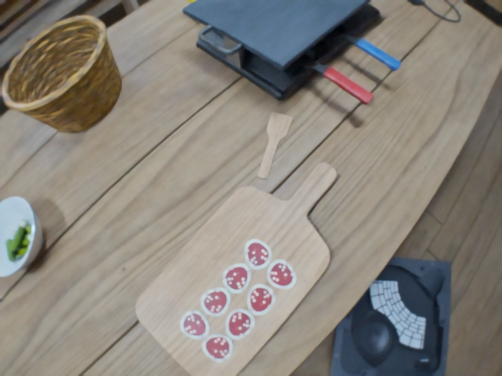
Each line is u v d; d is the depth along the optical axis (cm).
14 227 40.6
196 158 45.4
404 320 90.3
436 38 54.4
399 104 47.4
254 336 33.4
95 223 42.1
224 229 38.9
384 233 39.0
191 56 54.4
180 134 47.3
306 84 49.9
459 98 47.6
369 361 84.3
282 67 38.0
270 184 43.0
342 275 37.3
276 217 39.1
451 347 91.0
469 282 100.1
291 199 40.0
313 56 47.7
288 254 37.1
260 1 43.8
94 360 34.3
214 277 36.5
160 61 54.5
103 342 35.1
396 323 90.1
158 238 40.7
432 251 106.9
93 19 43.0
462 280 100.9
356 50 53.0
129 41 58.2
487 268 101.4
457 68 50.7
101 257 40.0
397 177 42.2
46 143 49.4
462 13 58.8
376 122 46.2
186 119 48.6
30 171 46.7
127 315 36.6
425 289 91.1
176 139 47.0
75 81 37.4
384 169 42.8
